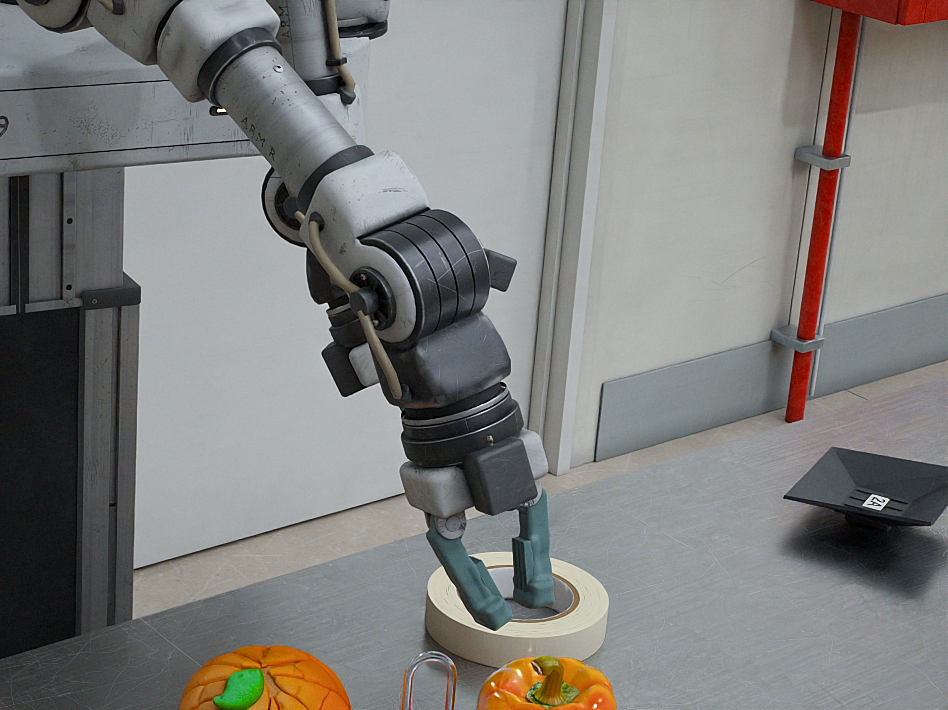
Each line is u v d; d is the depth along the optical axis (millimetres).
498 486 1217
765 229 3995
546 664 1274
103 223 1897
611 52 3567
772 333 4100
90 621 2029
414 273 1193
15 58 1559
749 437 1873
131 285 1932
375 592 1560
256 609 1523
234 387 3377
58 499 1966
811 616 1577
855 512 1687
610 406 3867
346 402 3540
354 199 1216
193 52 1265
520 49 3534
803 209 4047
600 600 1521
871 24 3999
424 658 1300
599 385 3839
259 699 1301
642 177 3735
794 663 1511
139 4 1282
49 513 1966
